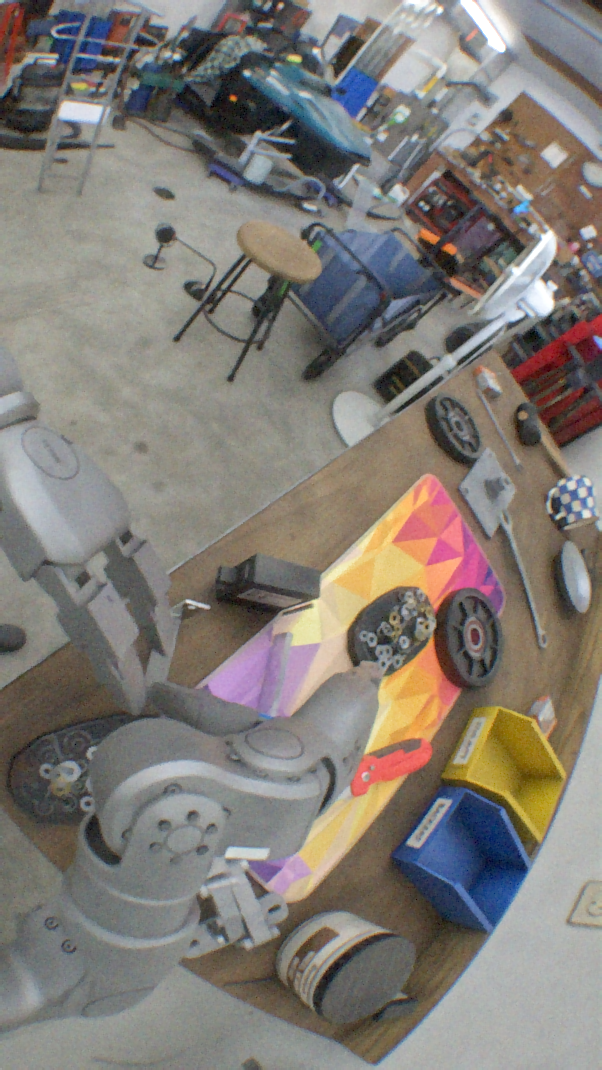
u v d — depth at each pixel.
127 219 1.844
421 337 2.647
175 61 2.551
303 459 1.725
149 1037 0.318
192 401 1.589
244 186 2.504
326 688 0.241
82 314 1.516
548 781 0.431
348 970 0.212
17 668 1.031
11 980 0.098
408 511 0.535
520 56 1.746
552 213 3.114
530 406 0.800
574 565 0.723
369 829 0.361
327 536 0.465
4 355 0.213
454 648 0.459
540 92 2.150
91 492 0.227
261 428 1.687
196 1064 0.243
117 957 0.111
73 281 1.555
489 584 0.568
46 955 0.119
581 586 0.706
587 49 0.723
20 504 0.186
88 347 1.476
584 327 1.390
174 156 2.333
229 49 2.039
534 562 0.664
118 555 0.250
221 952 0.255
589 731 0.488
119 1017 0.379
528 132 2.642
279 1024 0.299
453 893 0.296
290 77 1.910
